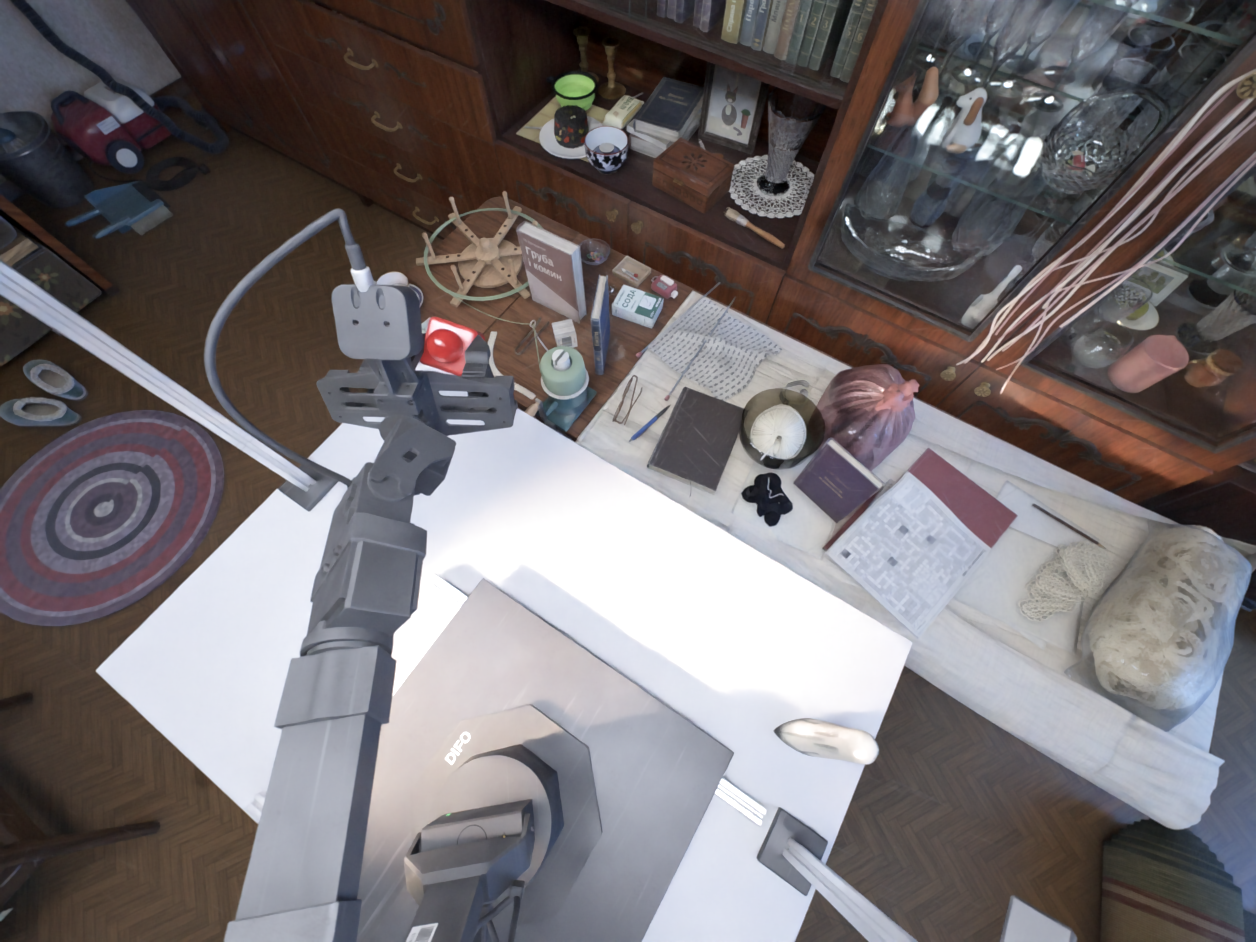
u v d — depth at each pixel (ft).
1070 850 4.218
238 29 5.527
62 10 6.789
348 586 0.864
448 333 1.572
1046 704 3.112
